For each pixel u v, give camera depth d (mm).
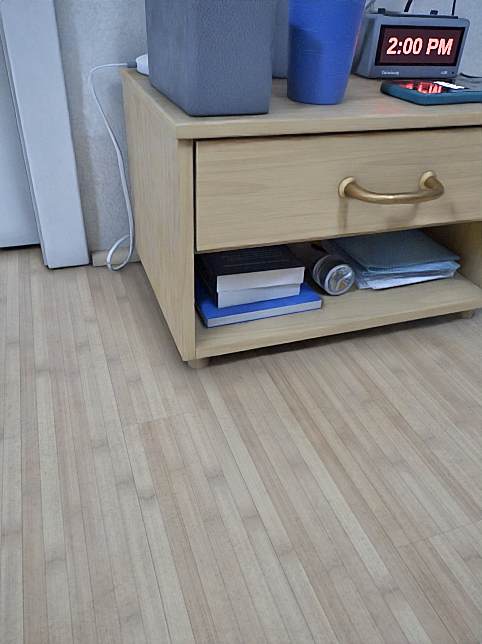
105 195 765
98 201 767
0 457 490
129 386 581
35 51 626
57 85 654
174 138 447
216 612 381
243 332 601
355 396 584
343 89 507
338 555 423
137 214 723
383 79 650
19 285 749
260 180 483
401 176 534
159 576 402
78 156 723
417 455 516
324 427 542
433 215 578
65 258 782
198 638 366
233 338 590
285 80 612
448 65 656
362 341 673
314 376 610
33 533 427
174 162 461
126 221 798
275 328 611
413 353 656
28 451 498
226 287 602
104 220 785
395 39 620
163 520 443
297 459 505
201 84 425
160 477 480
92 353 627
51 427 525
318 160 492
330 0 450
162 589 394
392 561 421
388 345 668
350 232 551
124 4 643
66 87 671
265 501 463
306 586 401
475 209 594
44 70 640
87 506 450
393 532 443
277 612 383
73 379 586
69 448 503
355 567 415
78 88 677
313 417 554
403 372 624
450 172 553
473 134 536
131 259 817
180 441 517
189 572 406
